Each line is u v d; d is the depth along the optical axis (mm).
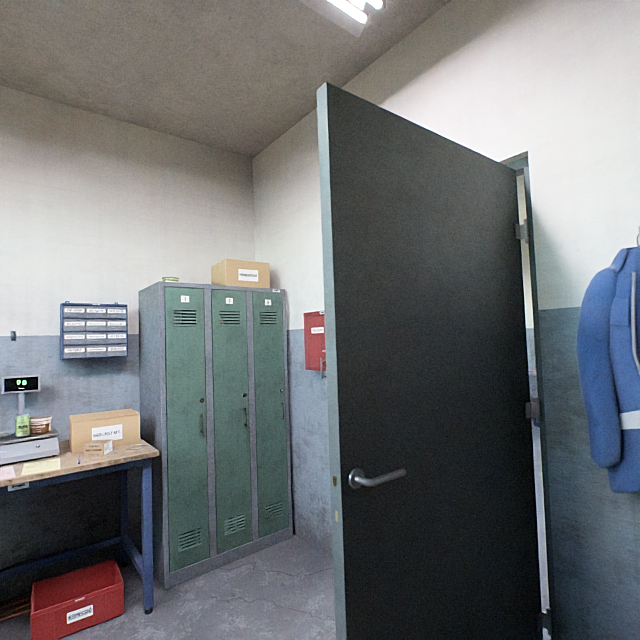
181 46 2055
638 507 1270
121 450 2105
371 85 2239
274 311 2812
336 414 991
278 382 2796
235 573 2372
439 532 1191
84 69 2195
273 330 2797
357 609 983
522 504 1492
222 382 2532
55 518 2339
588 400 1266
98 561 2464
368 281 1076
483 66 1702
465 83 1771
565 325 1446
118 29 1926
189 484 2359
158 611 2048
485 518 1340
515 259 1575
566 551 1437
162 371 2302
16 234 2307
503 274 1511
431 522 1171
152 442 2423
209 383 2477
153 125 2787
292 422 2855
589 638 1375
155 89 2394
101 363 2546
